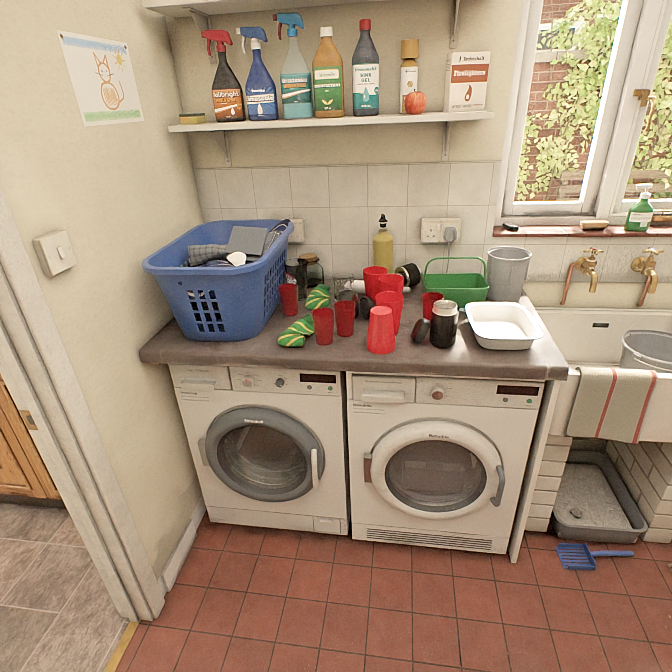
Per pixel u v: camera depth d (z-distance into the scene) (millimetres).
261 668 1396
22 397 1087
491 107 1490
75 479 1215
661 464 1615
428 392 1367
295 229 1754
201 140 1681
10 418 1656
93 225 1185
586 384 1370
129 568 1397
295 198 1730
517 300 1592
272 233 1610
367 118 1383
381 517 1682
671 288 1694
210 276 1270
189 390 1531
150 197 1446
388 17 1412
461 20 1388
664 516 1649
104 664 1425
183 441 1722
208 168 1728
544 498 1691
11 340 1002
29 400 1071
